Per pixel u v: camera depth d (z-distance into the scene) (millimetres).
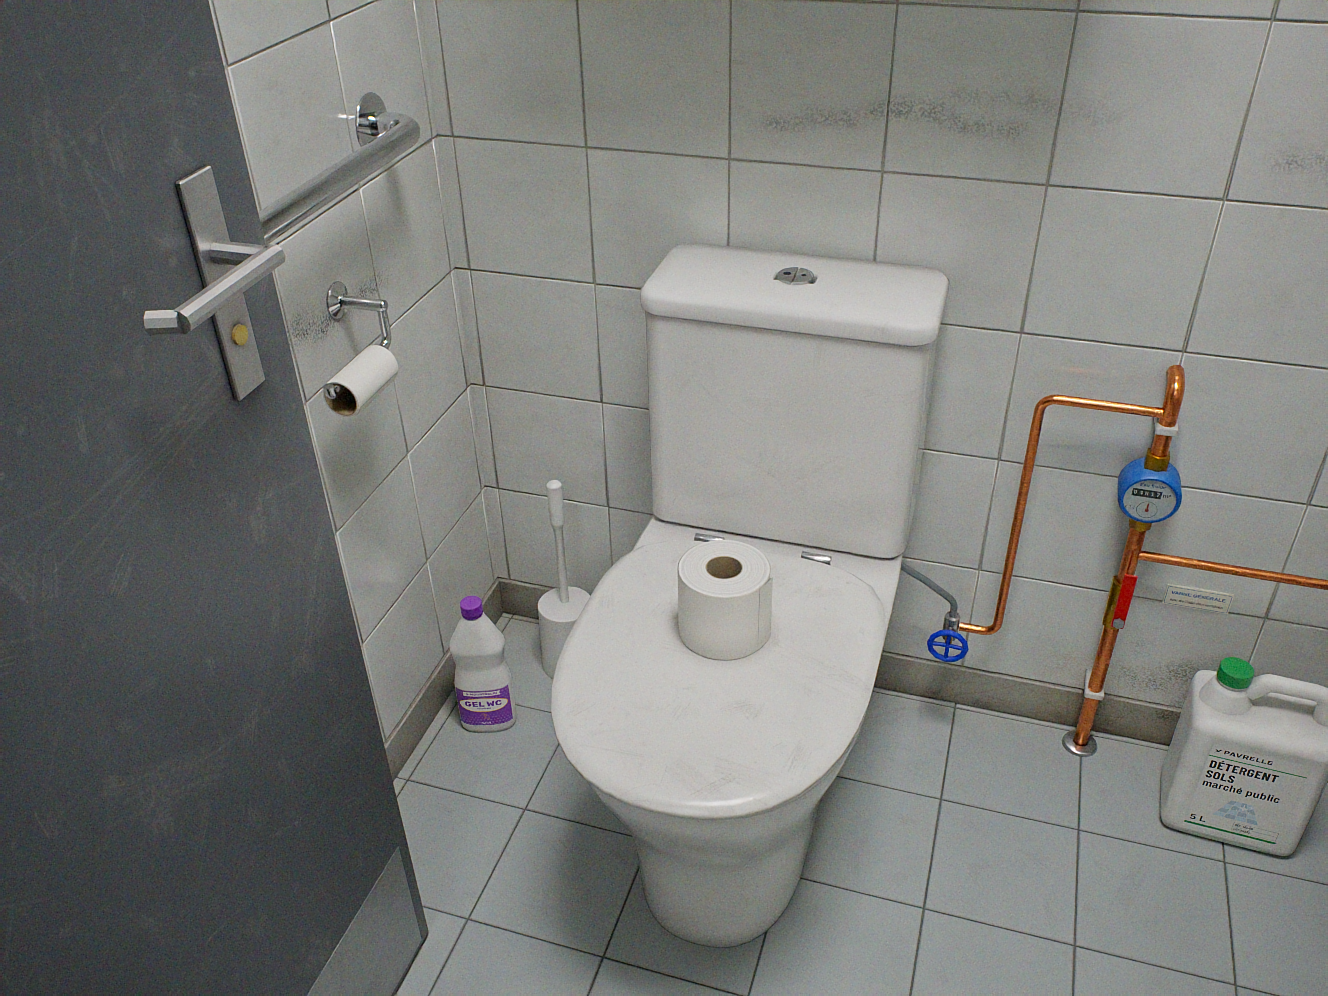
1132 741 1847
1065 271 1464
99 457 851
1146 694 1799
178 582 960
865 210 1501
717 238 1589
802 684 1326
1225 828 1656
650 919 1604
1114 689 1813
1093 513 1648
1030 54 1334
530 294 1736
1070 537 1682
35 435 790
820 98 1437
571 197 1623
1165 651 1743
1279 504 1552
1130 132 1348
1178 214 1383
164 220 877
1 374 755
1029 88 1355
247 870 1129
